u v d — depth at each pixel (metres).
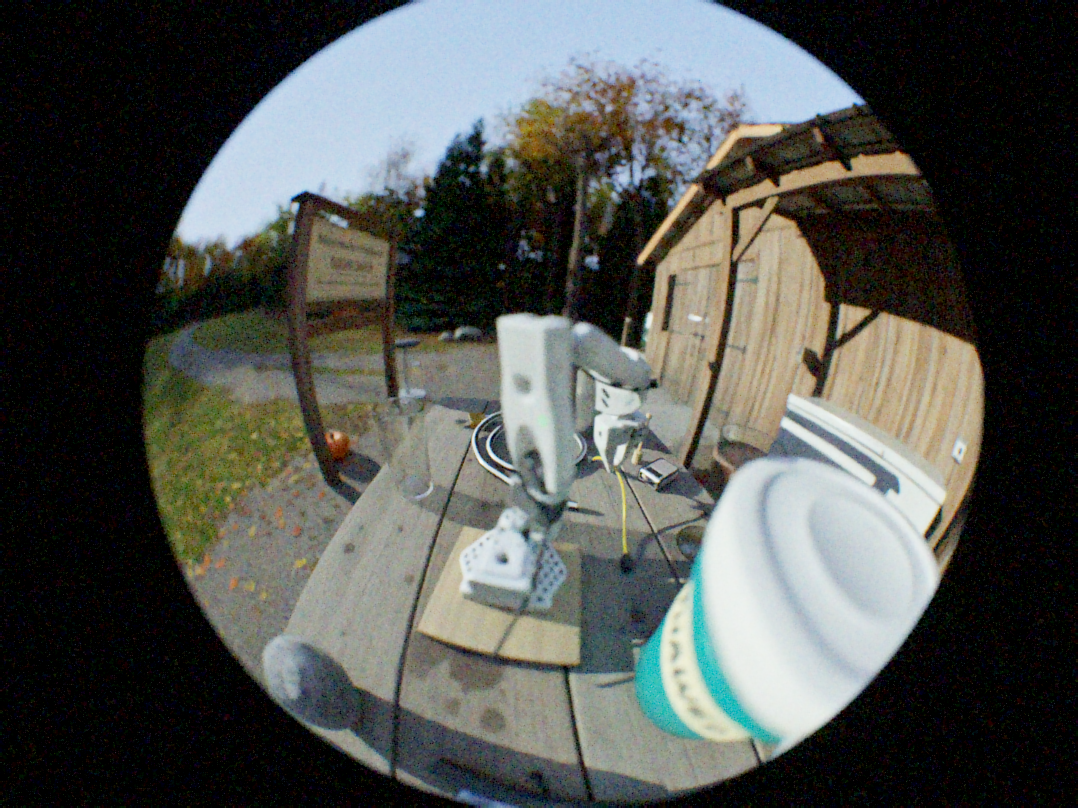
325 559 0.163
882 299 0.623
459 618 0.153
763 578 0.055
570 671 0.127
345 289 1.129
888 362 0.652
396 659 0.099
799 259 1.356
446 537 0.260
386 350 1.822
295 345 0.777
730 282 1.264
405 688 0.075
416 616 0.152
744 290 2.160
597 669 0.129
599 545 0.281
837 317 1.086
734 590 0.057
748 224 1.882
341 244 0.957
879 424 0.728
